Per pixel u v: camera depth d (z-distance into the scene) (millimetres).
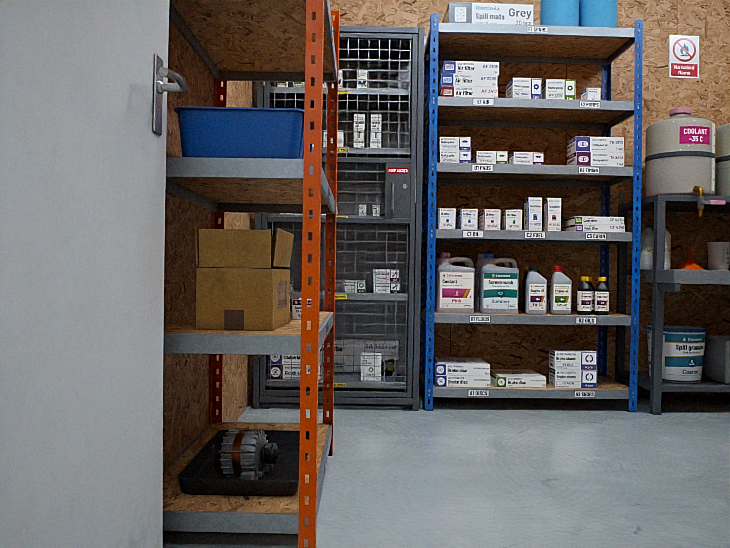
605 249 3627
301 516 1492
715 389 3145
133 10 1145
